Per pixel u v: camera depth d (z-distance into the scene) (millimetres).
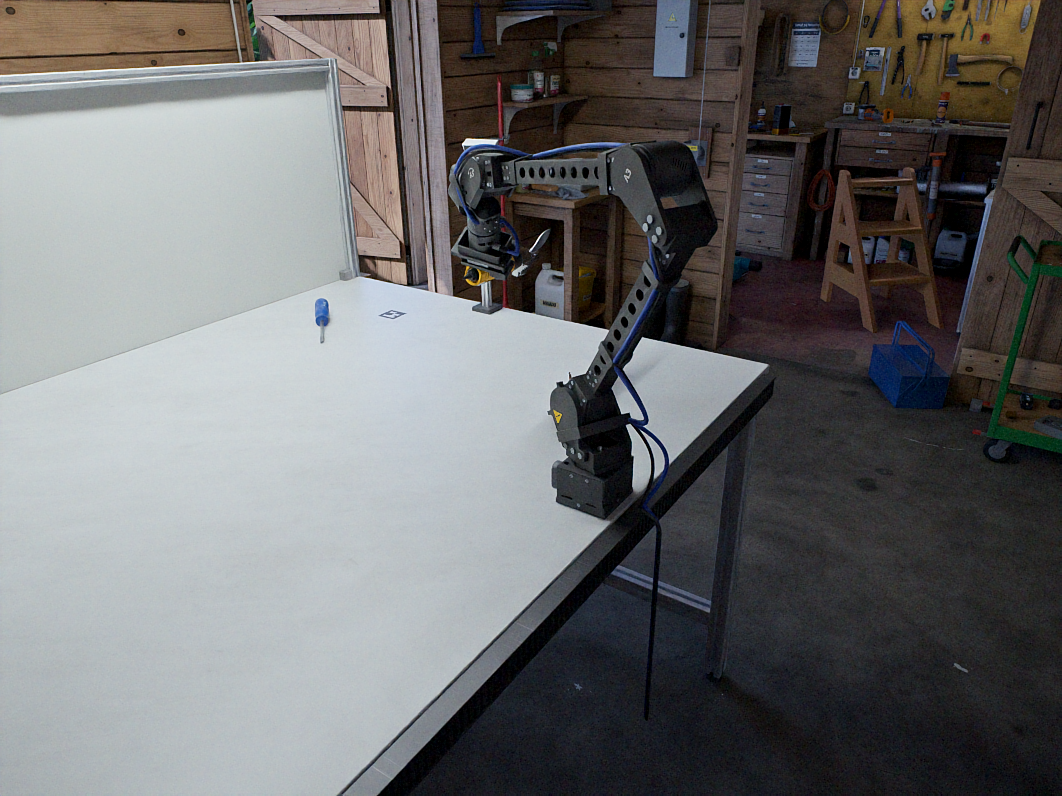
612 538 1153
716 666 2056
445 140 3472
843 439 3283
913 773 1822
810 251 5754
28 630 988
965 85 5251
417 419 1505
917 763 1846
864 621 2286
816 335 4377
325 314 1987
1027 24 4937
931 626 2263
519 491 1267
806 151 5429
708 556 2575
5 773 797
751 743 1904
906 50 5371
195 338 1919
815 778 1814
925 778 1810
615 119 4051
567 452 1230
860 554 2573
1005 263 3254
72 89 1617
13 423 1513
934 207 5146
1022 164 3080
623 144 1022
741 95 3658
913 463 3097
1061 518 2743
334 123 2170
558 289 4069
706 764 1852
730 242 3996
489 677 910
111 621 1001
